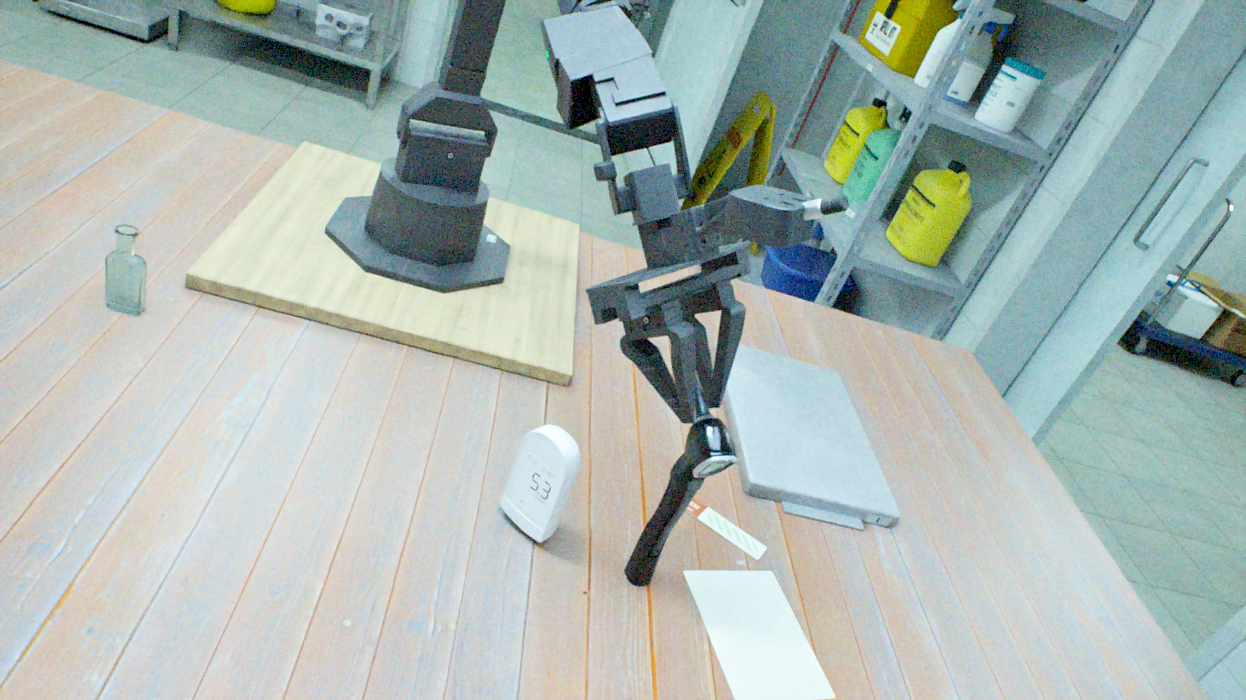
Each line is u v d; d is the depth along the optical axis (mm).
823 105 3851
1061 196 2093
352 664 535
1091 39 2130
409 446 719
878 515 849
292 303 805
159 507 582
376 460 692
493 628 595
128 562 539
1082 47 2157
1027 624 807
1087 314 2143
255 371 730
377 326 823
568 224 1166
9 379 629
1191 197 1914
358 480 667
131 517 568
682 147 571
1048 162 2144
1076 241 2108
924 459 1002
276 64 3538
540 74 4777
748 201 512
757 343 1104
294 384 733
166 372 692
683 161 577
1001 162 2381
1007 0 2559
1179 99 1913
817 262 3154
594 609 641
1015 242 2228
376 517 642
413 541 635
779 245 510
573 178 3612
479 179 943
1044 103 2254
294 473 650
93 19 3174
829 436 934
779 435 901
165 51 3258
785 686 641
